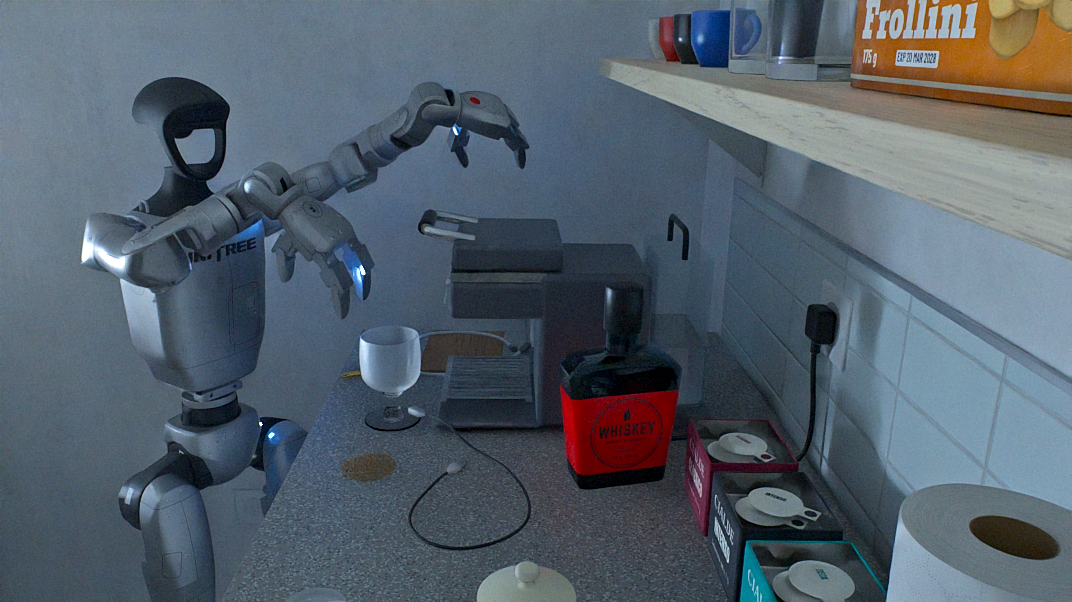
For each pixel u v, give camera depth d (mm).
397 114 1260
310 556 804
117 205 1578
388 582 767
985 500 486
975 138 244
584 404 892
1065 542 448
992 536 475
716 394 1184
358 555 806
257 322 1373
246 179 1077
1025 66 337
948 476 696
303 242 1066
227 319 1312
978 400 652
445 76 1518
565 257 1071
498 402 1110
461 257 989
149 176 1563
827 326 919
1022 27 339
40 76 1508
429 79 1519
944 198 257
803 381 1035
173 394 1694
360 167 1324
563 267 1024
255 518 1770
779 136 414
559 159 1566
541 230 1064
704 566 797
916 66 426
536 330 1080
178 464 1341
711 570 791
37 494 1754
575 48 1508
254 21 1486
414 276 1629
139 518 1290
